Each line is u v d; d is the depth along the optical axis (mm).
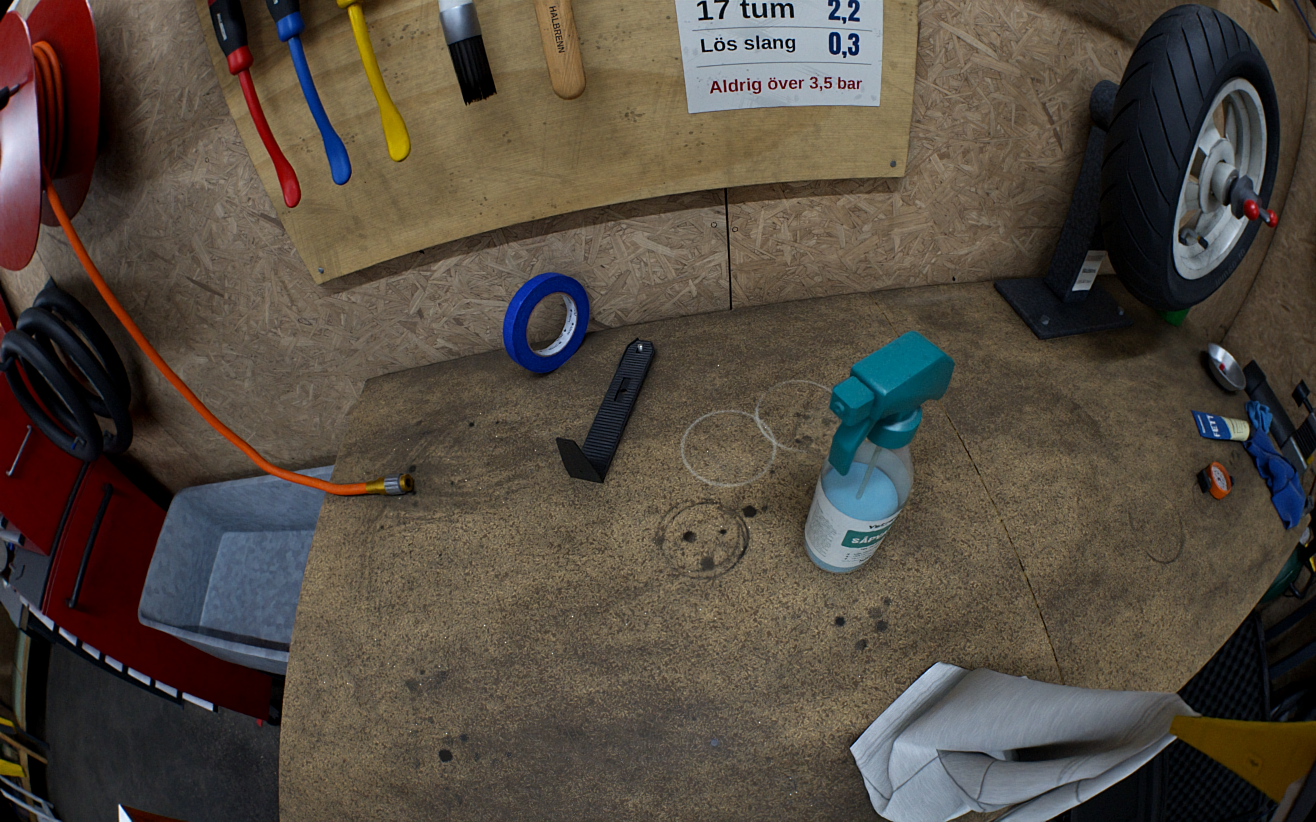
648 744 301
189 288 447
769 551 398
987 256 584
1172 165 196
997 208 520
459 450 517
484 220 473
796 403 503
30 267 250
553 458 495
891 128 427
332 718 313
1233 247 257
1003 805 150
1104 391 446
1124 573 300
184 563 688
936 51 363
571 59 320
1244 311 684
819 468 447
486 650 362
